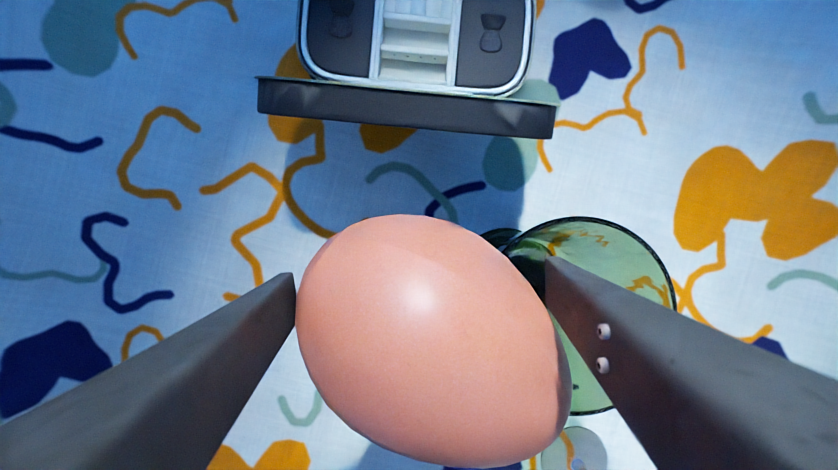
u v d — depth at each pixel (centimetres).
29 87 34.9
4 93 34.8
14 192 35.1
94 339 35.6
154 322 35.7
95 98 35.0
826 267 37.3
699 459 5.1
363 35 33.0
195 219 35.5
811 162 37.0
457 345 8.7
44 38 34.8
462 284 9.2
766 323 37.3
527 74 33.6
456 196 36.2
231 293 35.8
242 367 8.1
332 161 35.7
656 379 5.9
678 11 36.3
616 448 37.3
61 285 35.4
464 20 33.2
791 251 37.2
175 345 7.1
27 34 34.8
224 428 7.2
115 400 5.5
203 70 35.2
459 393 8.7
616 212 36.6
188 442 6.2
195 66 35.2
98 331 35.6
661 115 36.5
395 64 35.1
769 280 37.2
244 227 35.7
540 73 36.1
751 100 36.7
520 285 10.2
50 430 5.2
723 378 5.1
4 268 35.2
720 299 37.1
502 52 33.4
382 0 33.0
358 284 9.2
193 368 6.5
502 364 9.0
